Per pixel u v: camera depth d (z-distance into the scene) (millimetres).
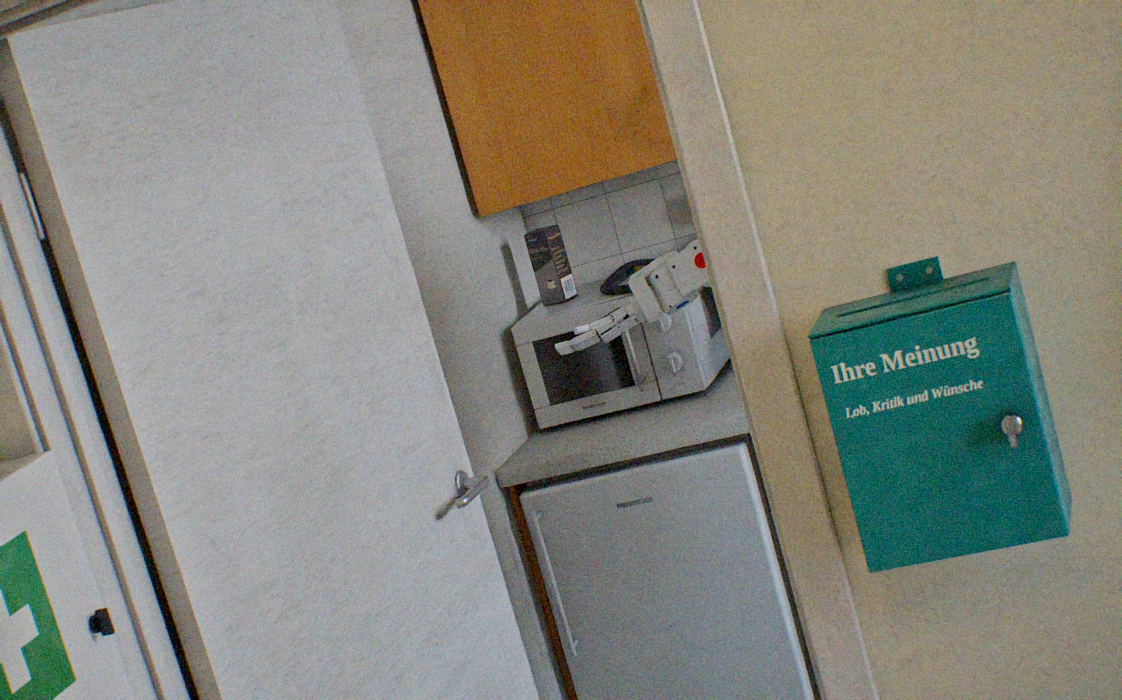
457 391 3881
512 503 4023
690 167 1940
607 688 4014
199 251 2685
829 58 1875
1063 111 1808
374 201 3237
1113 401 1864
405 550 3091
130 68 2612
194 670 2523
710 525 3828
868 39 1856
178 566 2486
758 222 1945
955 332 1791
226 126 2824
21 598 2192
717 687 3920
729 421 3752
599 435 3983
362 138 3242
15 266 2356
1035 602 1946
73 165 2443
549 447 4028
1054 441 1860
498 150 4087
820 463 1991
